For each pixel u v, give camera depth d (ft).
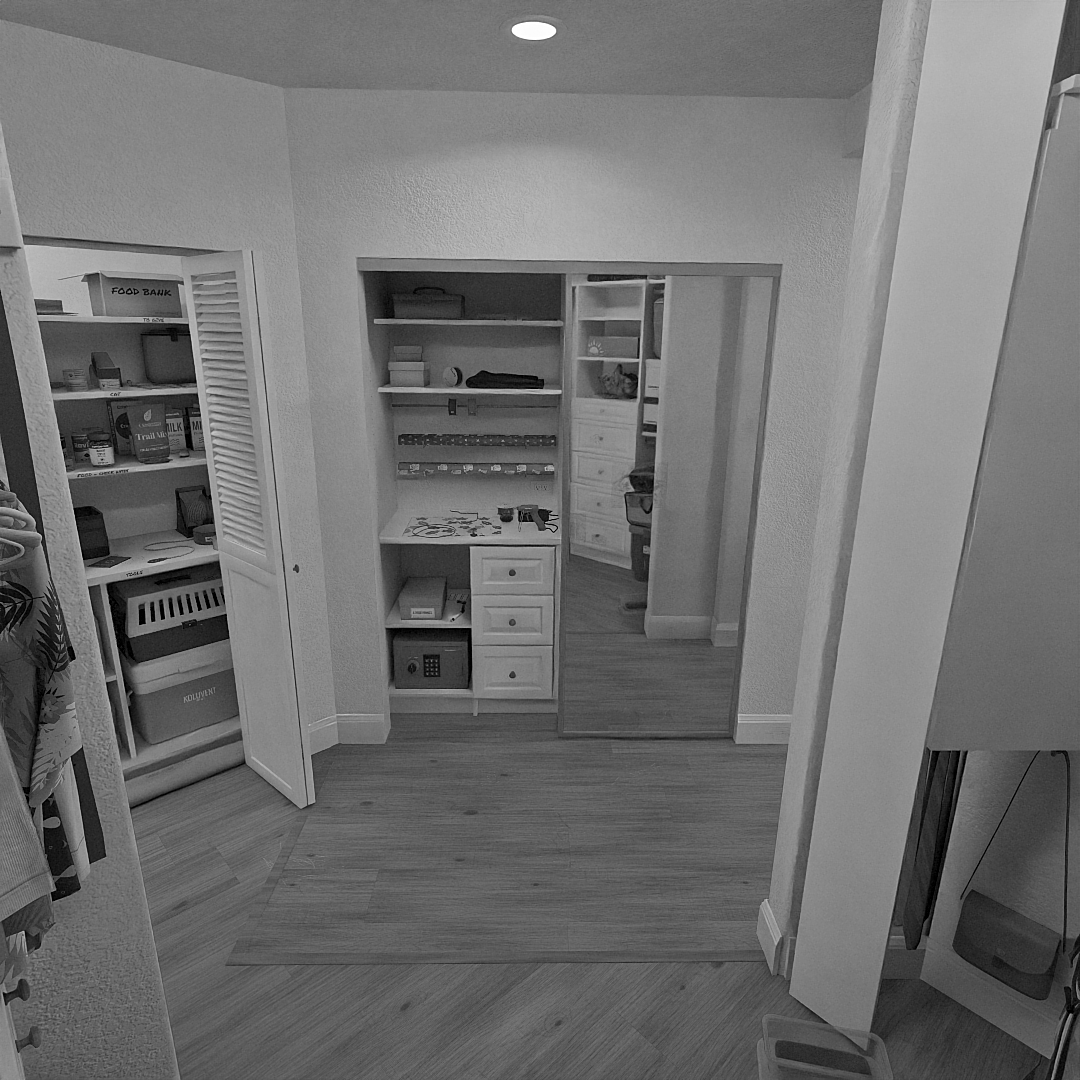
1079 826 5.447
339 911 7.292
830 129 8.090
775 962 6.585
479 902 7.429
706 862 8.029
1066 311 4.213
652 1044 5.973
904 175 4.670
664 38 6.414
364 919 7.197
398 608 11.188
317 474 9.130
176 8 5.932
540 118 8.001
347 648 9.848
